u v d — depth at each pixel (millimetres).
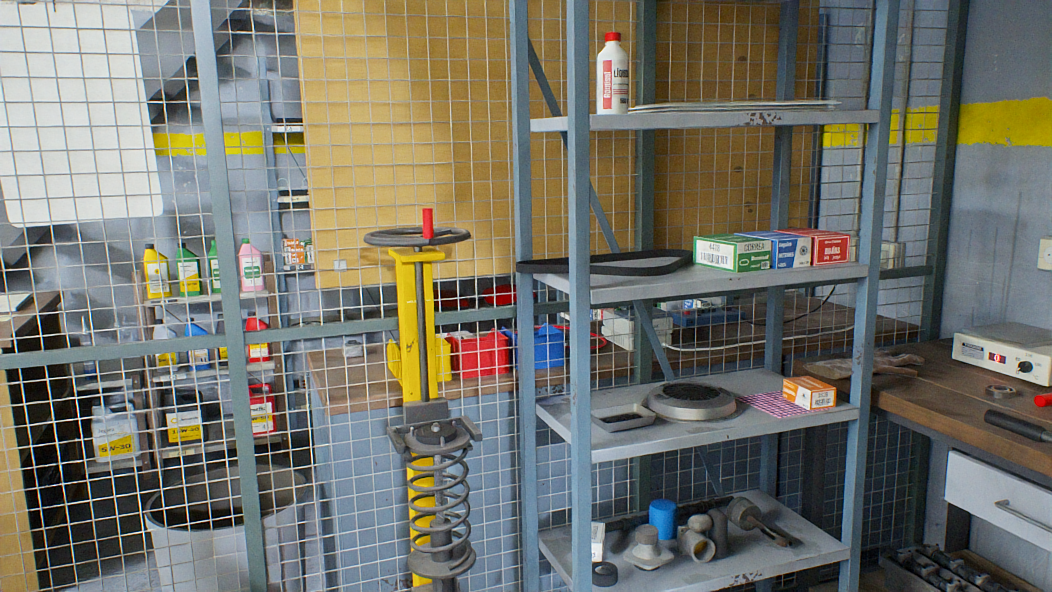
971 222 2498
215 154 1791
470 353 2206
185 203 4379
